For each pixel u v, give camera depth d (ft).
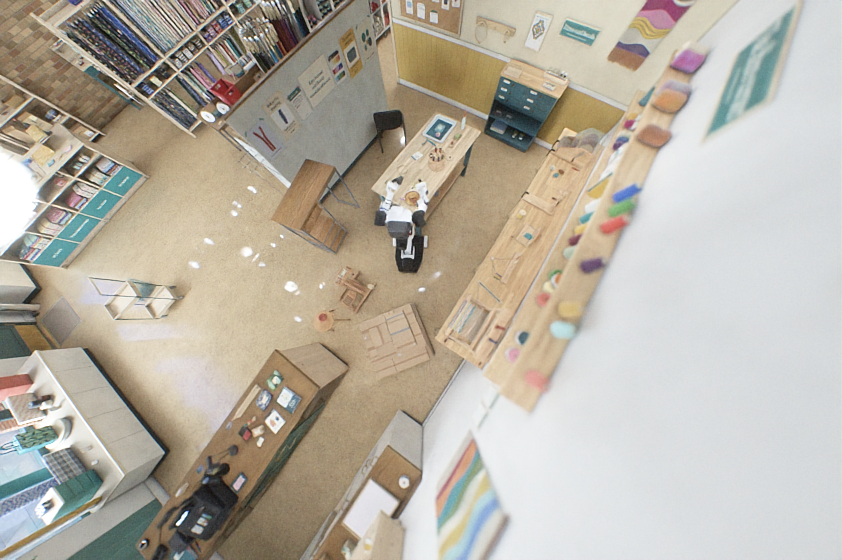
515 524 2.452
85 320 10.588
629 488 1.727
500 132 11.070
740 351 1.592
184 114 12.490
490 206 10.545
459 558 2.753
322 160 9.482
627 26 6.052
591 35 6.630
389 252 10.318
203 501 5.157
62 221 10.408
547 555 1.953
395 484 5.675
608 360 2.704
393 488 5.655
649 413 1.931
